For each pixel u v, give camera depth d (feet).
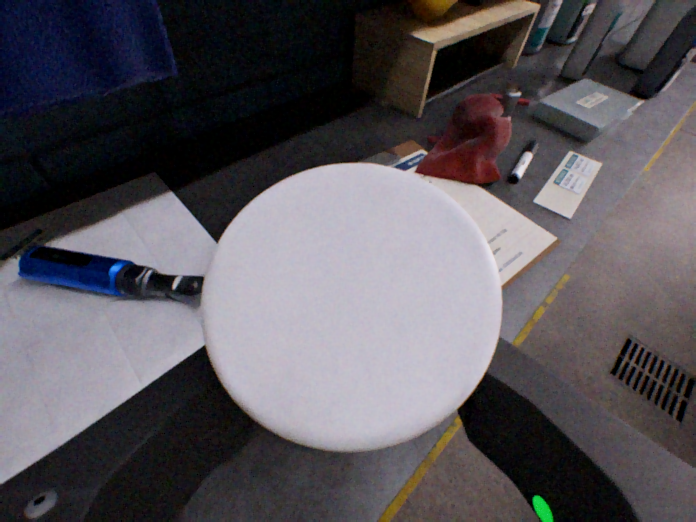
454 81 2.548
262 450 0.941
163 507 0.221
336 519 0.852
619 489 0.169
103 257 1.166
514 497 3.284
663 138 2.171
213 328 0.196
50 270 1.138
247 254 0.214
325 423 0.171
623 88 2.641
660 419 3.826
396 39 1.973
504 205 1.645
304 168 1.775
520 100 1.882
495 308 0.190
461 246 0.207
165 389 0.243
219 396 0.259
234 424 0.279
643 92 2.538
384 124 2.105
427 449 0.963
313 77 2.283
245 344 0.190
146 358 1.088
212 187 1.641
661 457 0.185
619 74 2.819
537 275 1.393
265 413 0.175
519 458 0.245
